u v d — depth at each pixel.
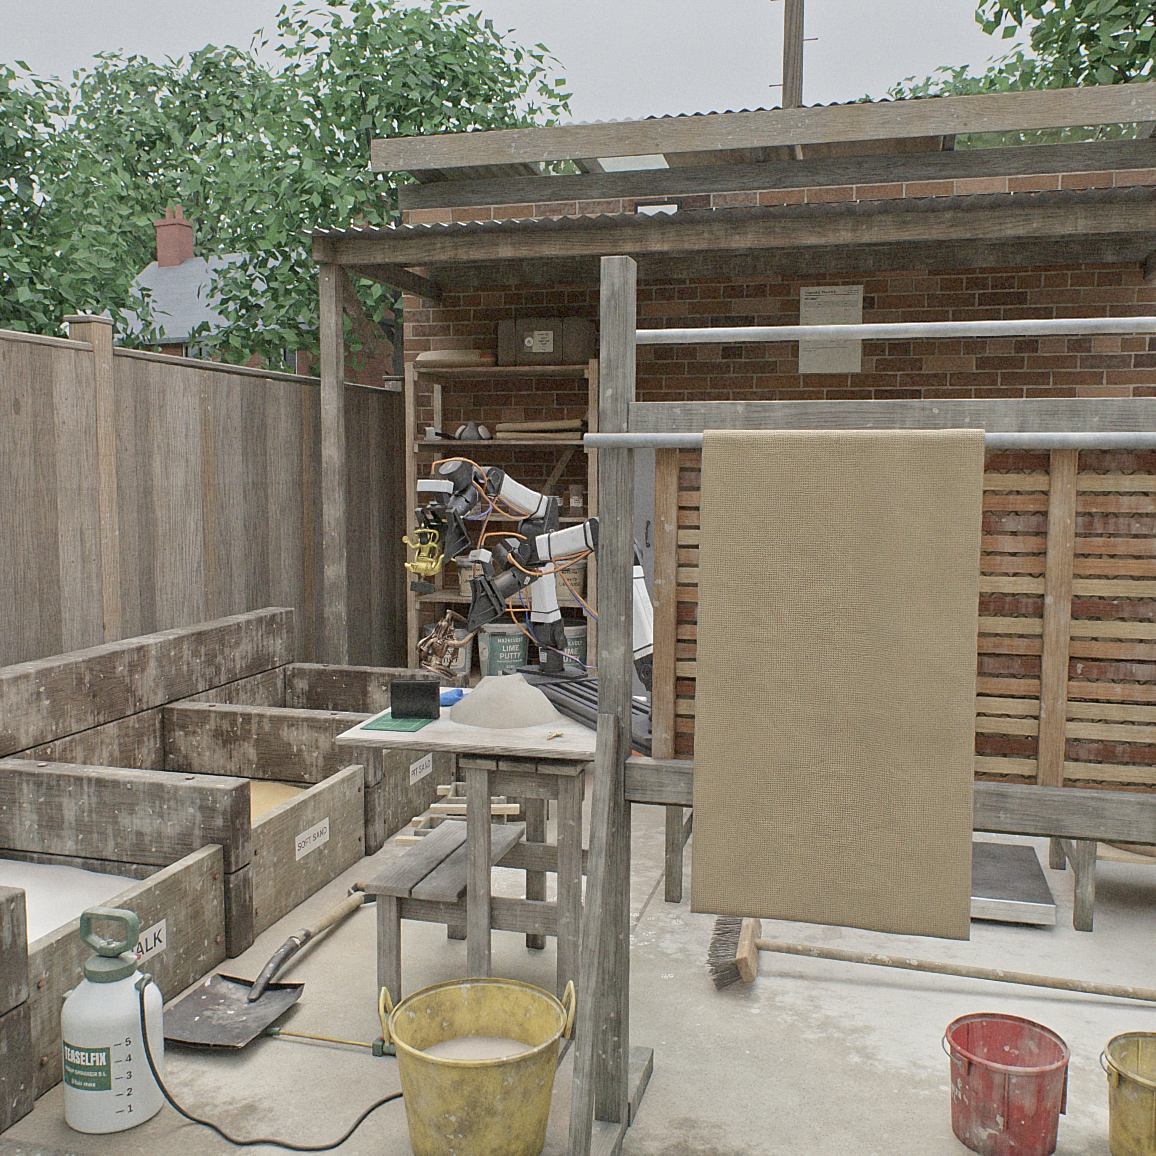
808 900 1.863
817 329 2.071
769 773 1.860
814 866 1.856
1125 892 3.446
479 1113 2.006
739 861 1.885
